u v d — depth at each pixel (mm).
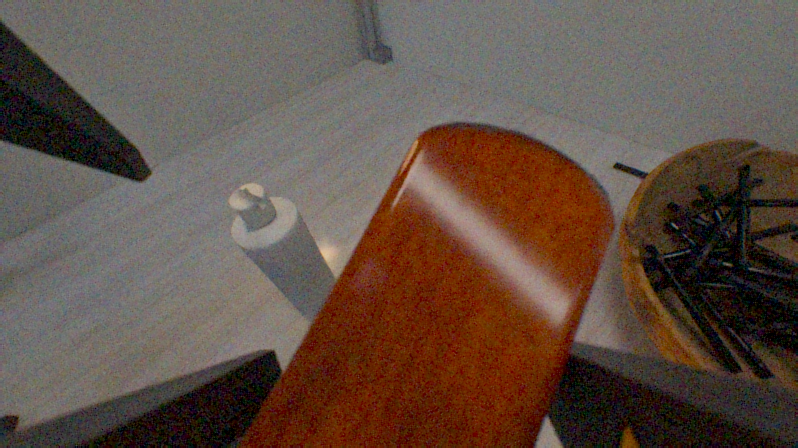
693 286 329
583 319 355
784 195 364
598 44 495
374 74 821
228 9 596
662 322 250
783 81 380
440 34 699
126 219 547
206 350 377
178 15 548
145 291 443
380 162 578
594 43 498
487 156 78
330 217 500
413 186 77
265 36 668
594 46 500
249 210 232
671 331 243
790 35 356
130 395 56
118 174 93
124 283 456
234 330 390
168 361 373
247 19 627
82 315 428
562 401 70
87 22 476
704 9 391
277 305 407
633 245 304
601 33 483
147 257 484
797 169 351
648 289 268
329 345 67
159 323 407
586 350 67
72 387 364
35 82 76
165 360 374
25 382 374
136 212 557
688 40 418
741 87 409
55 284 468
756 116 416
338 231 479
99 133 83
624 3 442
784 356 299
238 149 655
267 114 740
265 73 710
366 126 662
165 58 567
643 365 54
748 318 316
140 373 367
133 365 374
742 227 320
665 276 320
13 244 536
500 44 612
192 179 604
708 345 309
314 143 641
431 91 731
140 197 584
